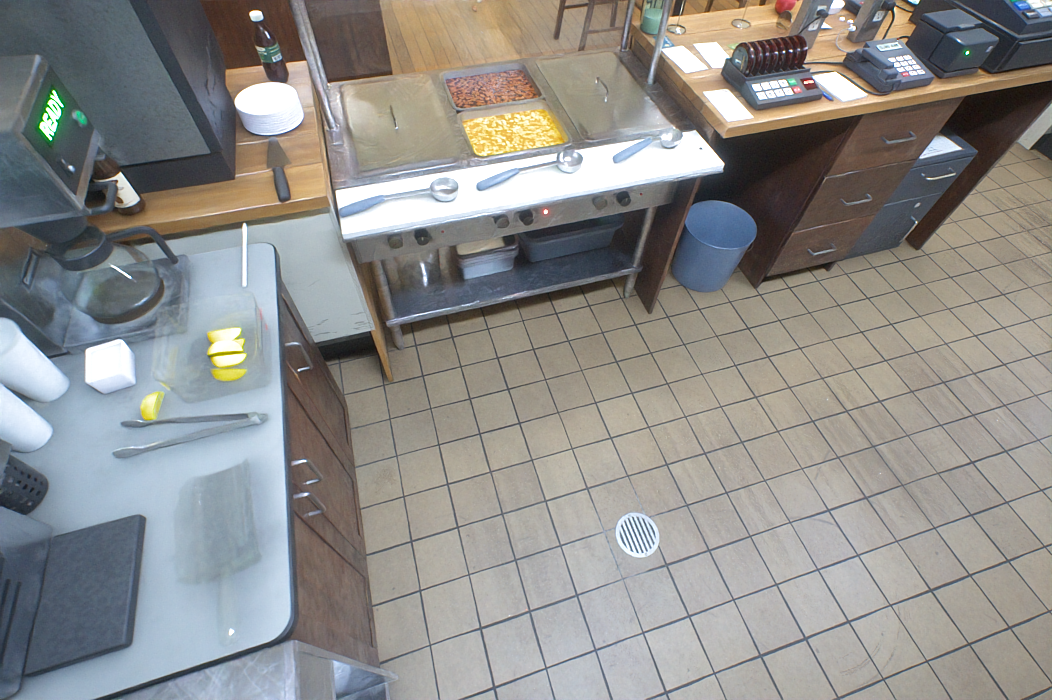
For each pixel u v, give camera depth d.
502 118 1.711
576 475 1.896
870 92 1.659
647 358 2.203
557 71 1.843
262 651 0.771
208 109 1.220
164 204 1.280
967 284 2.497
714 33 1.879
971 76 1.740
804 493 1.880
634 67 1.885
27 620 0.767
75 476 0.924
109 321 1.076
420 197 1.446
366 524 1.776
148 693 0.739
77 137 0.873
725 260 2.237
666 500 1.851
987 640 1.625
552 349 2.217
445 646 1.575
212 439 0.970
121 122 1.150
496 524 1.787
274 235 1.394
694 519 1.815
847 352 2.248
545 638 1.594
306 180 1.348
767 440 1.997
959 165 2.212
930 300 2.433
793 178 2.060
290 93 1.460
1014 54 1.687
